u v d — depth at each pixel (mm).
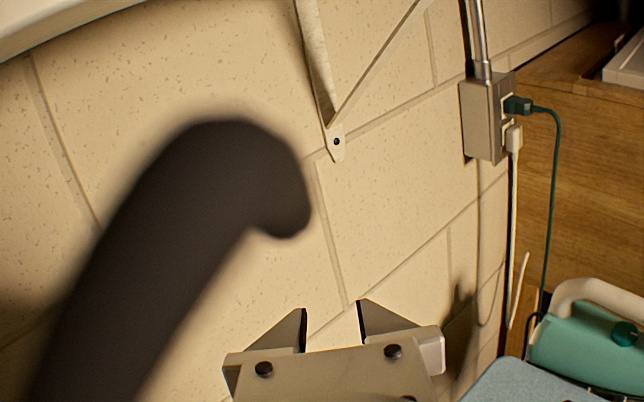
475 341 833
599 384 463
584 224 629
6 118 232
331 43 400
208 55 324
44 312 280
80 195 284
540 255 732
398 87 476
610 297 445
